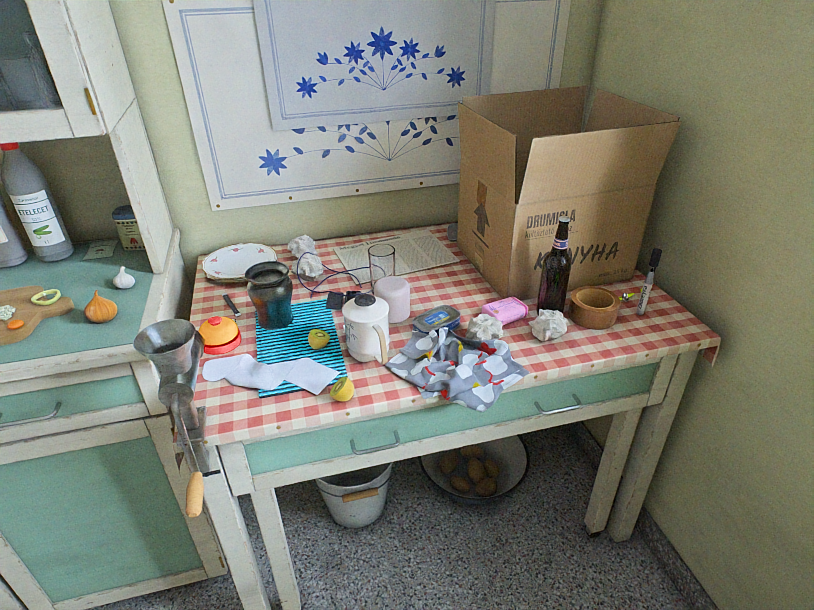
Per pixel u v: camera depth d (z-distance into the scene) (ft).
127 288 3.832
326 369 3.469
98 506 3.935
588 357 3.561
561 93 4.434
